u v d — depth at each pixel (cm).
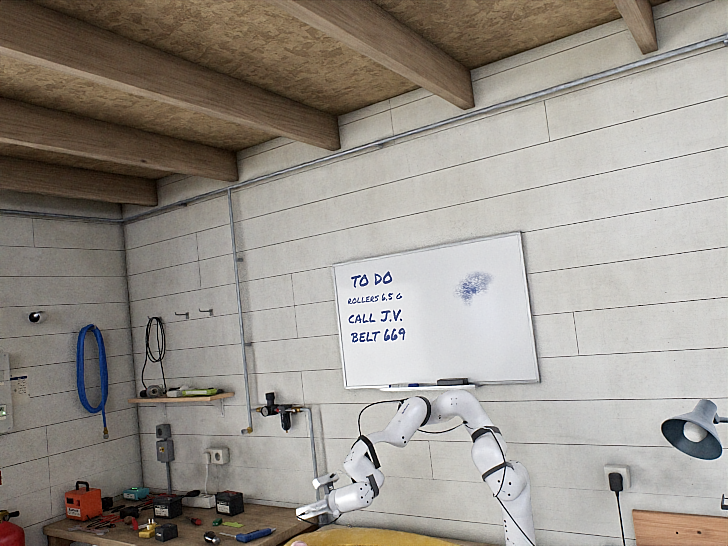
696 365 177.0
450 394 191.4
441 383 217.0
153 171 302.8
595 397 193.0
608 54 191.2
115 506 298.9
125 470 316.7
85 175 285.3
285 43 182.0
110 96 206.5
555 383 200.2
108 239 326.7
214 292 293.3
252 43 179.7
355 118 246.4
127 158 234.6
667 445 181.2
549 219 201.6
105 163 281.0
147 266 322.8
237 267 279.3
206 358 296.3
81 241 313.5
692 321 177.7
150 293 321.3
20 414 277.0
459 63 209.9
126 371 325.0
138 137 240.2
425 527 227.5
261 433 275.3
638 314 185.9
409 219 231.9
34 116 205.8
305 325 260.9
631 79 187.3
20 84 190.0
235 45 179.8
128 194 303.6
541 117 203.2
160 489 315.9
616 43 189.9
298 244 263.4
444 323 222.1
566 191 198.4
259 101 211.6
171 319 311.5
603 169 191.9
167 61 179.4
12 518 268.3
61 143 212.7
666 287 181.6
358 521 244.8
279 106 220.5
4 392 264.7
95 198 288.5
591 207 194.0
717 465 173.9
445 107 223.5
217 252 292.3
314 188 258.4
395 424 188.5
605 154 191.6
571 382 197.3
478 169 216.0
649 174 184.4
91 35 159.0
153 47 175.5
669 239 181.2
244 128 253.8
